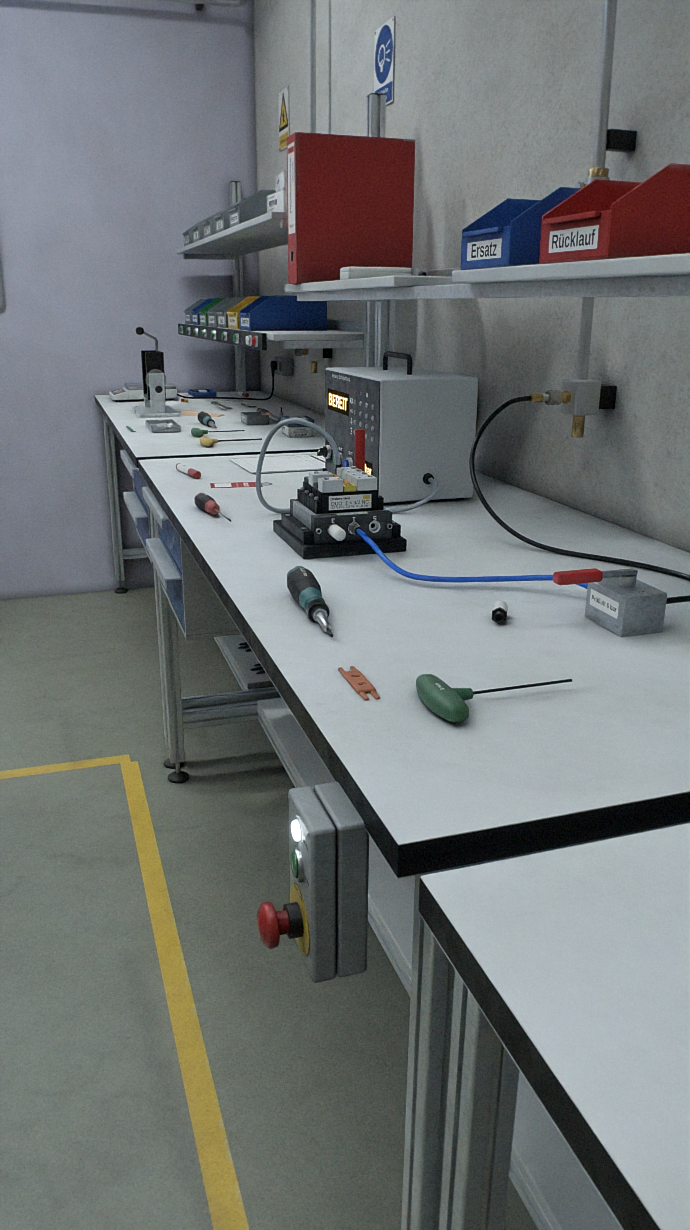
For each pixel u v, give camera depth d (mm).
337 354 3082
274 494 1878
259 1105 1519
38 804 2442
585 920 577
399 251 2142
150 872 2152
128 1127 1473
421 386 1719
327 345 2441
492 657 1012
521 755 791
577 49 1602
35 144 3619
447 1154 709
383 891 1726
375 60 2495
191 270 3954
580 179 1638
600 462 1671
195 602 1933
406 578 1303
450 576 1314
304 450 2471
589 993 514
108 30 3569
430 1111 757
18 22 3467
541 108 1735
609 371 1616
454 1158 703
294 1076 1578
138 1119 1489
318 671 970
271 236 2882
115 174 3743
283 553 1431
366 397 1772
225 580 1289
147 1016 1711
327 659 1003
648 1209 387
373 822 710
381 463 1743
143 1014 1716
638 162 1477
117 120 3682
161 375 3151
